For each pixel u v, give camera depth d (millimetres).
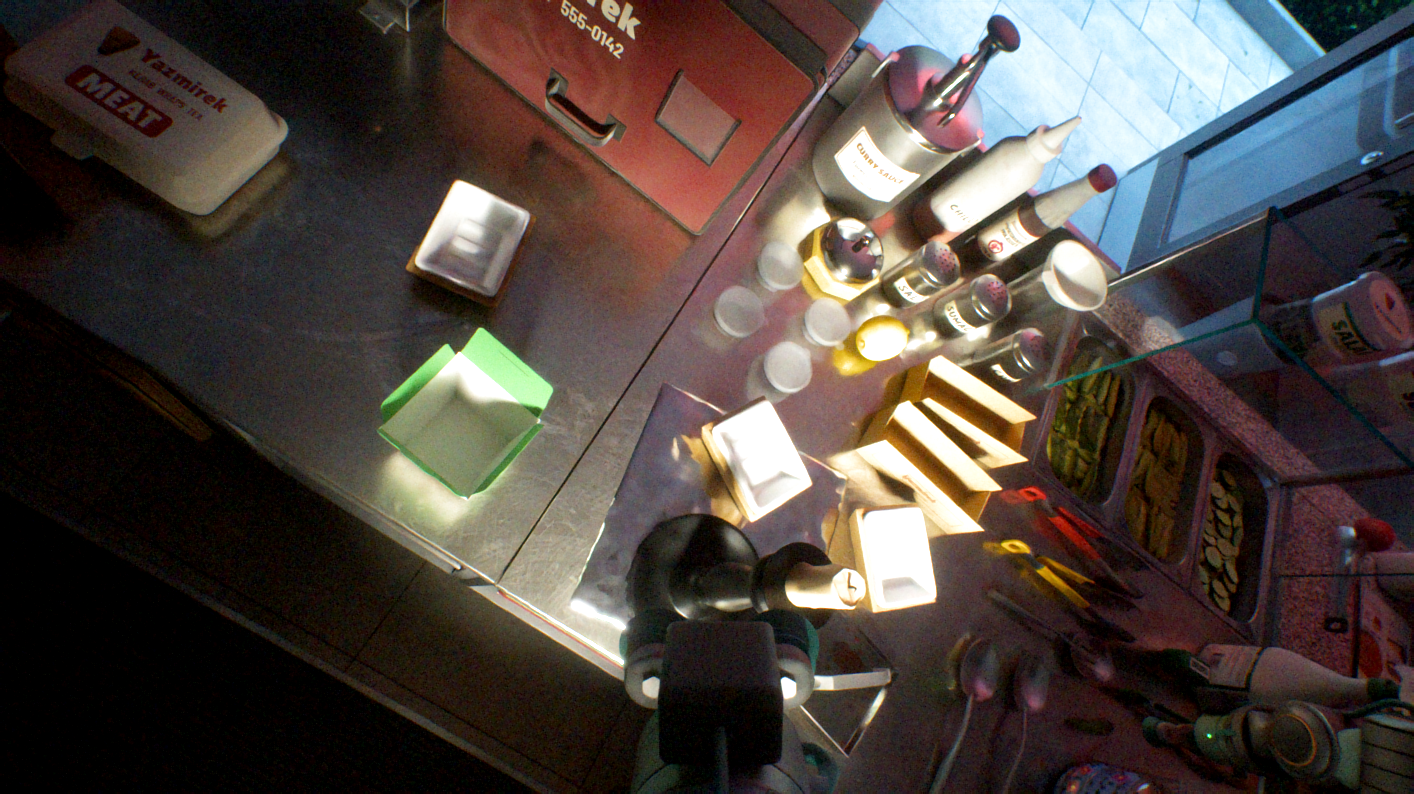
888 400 935
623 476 756
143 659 1238
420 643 1419
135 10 682
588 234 819
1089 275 1030
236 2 724
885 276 985
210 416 939
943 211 991
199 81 619
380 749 1345
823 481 858
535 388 597
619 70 713
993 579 925
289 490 1398
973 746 844
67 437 1278
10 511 1219
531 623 1380
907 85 836
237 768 1251
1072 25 3088
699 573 715
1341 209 2414
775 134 680
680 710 166
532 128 826
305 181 704
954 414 889
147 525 1291
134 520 1285
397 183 742
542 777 1443
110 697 1207
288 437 637
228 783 1241
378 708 1361
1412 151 1715
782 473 810
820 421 881
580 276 800
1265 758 687
